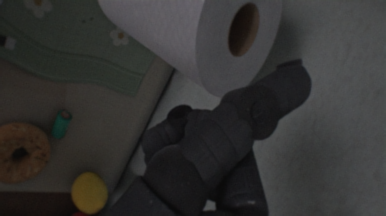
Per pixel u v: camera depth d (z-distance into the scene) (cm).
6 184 37.9
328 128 31.7
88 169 46.6
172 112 12.3
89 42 37.0
